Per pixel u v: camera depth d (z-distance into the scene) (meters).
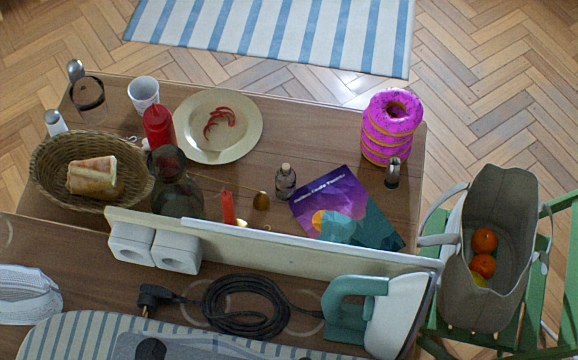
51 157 1.255
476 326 1.382
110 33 2.451
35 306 0.967
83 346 0.916
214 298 1.047
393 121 1.205
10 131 2.209
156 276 1.072
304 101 1.429
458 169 2.200
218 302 1.041
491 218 1.529
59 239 1.096
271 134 1.352
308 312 1.024
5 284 1.047
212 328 1.032
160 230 1.007
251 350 0.929
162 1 2.537
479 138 2.267
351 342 1.021
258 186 1.291
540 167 2.219
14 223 1.106
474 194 1.481
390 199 1.288
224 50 2.414
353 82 2.365
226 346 0.930
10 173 2.123
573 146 2.271
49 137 1.330
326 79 2.367
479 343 1.443
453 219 1.405
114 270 1.073
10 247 1.082
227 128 1.349
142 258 1.034
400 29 2.504
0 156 2.155
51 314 0.993
